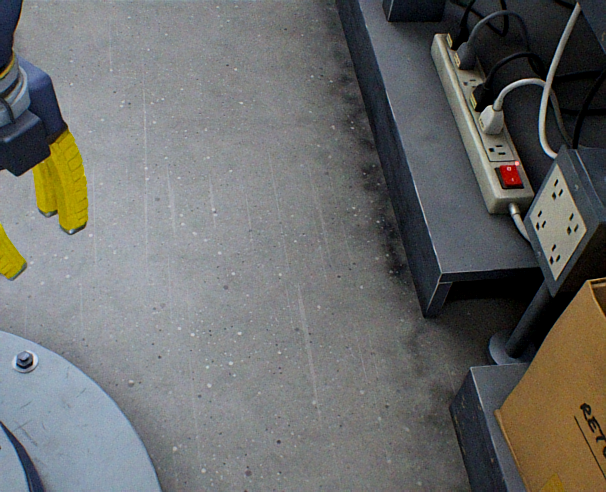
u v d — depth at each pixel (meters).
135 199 1.081
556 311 1.046
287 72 1.265
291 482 0.872
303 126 1.197
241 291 1.012
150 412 0.902
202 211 1.081
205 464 0.874
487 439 0.834
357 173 1.153
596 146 1.100
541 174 1.056
